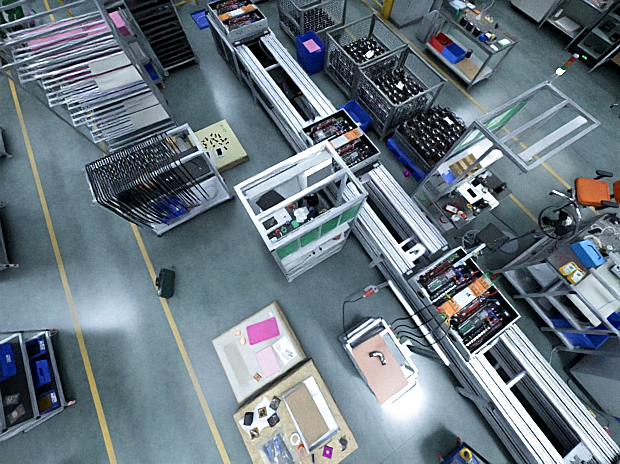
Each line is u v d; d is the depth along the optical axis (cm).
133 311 367.1
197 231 411.3
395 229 394.5
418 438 316.3
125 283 381.1
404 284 318.9
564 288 316.2
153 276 385.1
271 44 466.5
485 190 353.9
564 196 424.8
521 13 613.6
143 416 322.4
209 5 477.0
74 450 309.7
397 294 281.3
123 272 387.0
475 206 348.0
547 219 325.4
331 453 284.8
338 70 499.5
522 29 595.4
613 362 306.5
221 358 323.7
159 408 325.5
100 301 371.7
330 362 345.6
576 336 318.3
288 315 366.7
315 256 322.3
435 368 343.9
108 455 308.2
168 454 308.9
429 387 335.9
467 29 471.4
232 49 462.9
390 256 325.3
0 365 284.5
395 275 359.2
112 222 415.8
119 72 354.5
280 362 322.6
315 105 416.5
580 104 513.9
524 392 313.7
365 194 213.2
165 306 369.8
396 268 318.4
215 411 324.8
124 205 296.8
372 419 323.0
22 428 286.5
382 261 365.9
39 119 490.5
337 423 296.5
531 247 376.4
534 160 464.9
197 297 374.7
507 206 431.3
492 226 355.8
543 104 513.2
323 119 382.0
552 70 547.9
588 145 477.8
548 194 440.0
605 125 495.1
